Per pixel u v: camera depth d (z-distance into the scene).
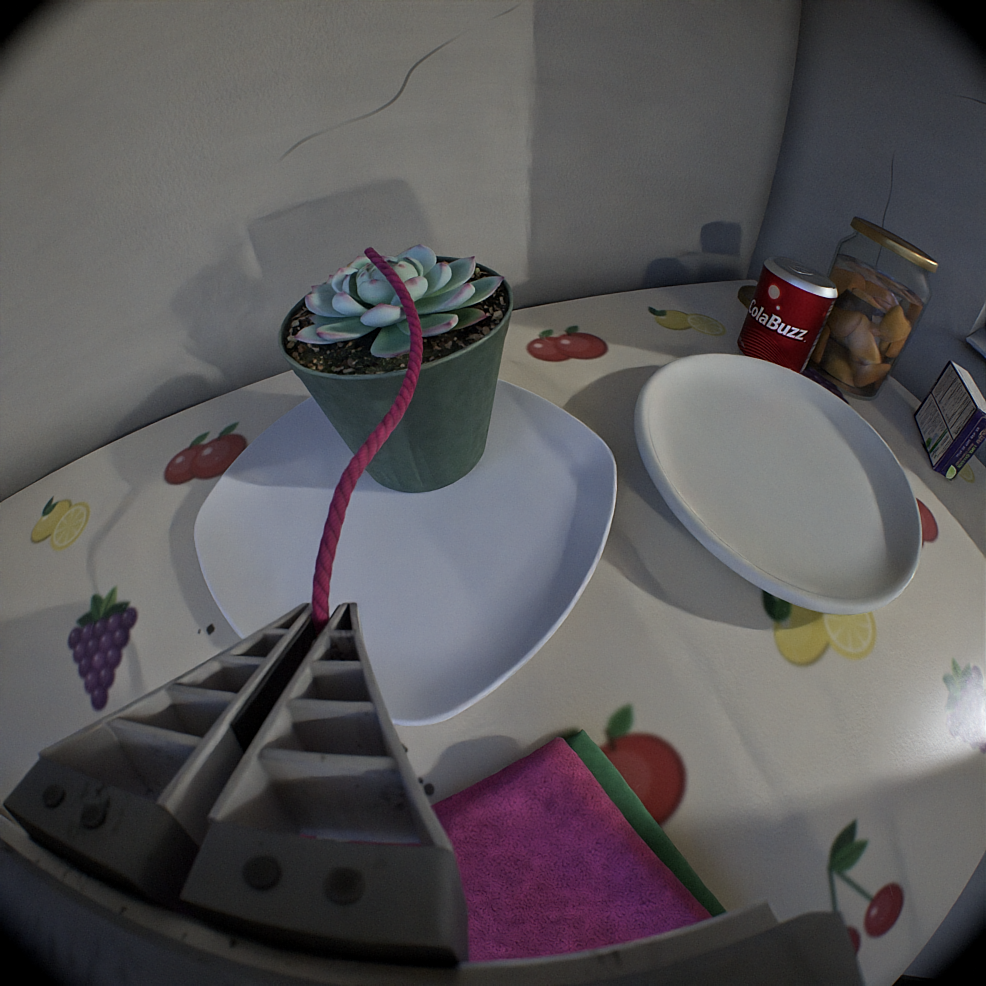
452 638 0.171
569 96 0.250
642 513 0.219
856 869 0.090
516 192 0.304
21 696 0.131
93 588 0.183
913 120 0.174
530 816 0.118
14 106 0.074
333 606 0.180
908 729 0.126
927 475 0.236
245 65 0.153
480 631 0.172
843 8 0.145
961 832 0.078
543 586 0.183
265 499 0.220
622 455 0.246
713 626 0.176
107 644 0.162
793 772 0.127
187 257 0.229
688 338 0.341
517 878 0.104
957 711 0.122
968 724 0.115
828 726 0.137
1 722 0.116
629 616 0.182
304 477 0.230
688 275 0.447
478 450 0.221
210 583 0.174
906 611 0.167
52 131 0.108
